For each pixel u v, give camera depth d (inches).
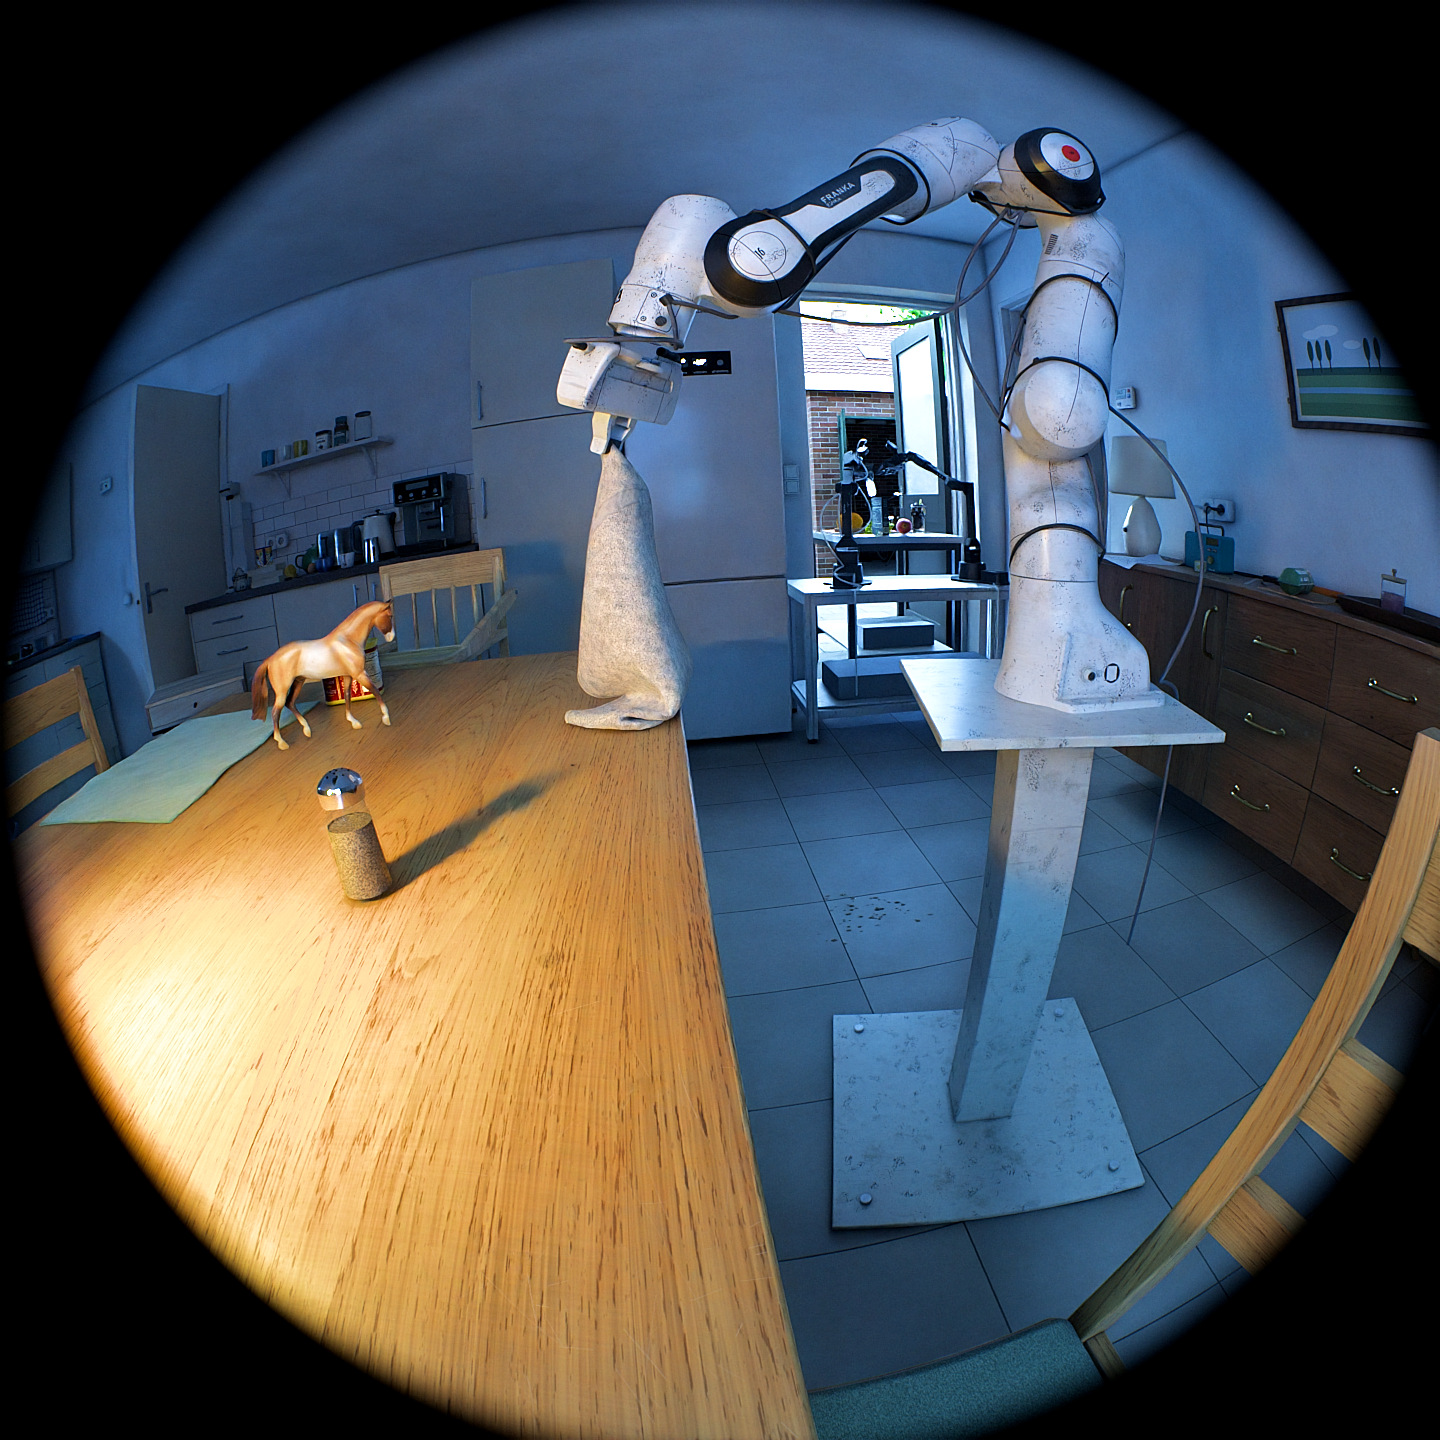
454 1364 4.54
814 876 72.25
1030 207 21.94
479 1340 5.02
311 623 99.46
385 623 29.49
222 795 22.03
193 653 101.71
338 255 84.07
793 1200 34.03
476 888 16.06
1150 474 72.00
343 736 28.91
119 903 13.46
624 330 24.54
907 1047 46.05
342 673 28.28
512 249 103.25
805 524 129.34
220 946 12.54
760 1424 4.16
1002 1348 10.81
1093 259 21.58
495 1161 8.16
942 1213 31.20
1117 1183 30.02
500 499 98.77
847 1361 22.27
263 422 104.96
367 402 108.77
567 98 54.56
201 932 12.95
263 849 17.71
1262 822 52.29
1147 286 70.46
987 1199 31.57
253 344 98.11
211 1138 7.01
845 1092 42.32
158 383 94.06
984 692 30.91
